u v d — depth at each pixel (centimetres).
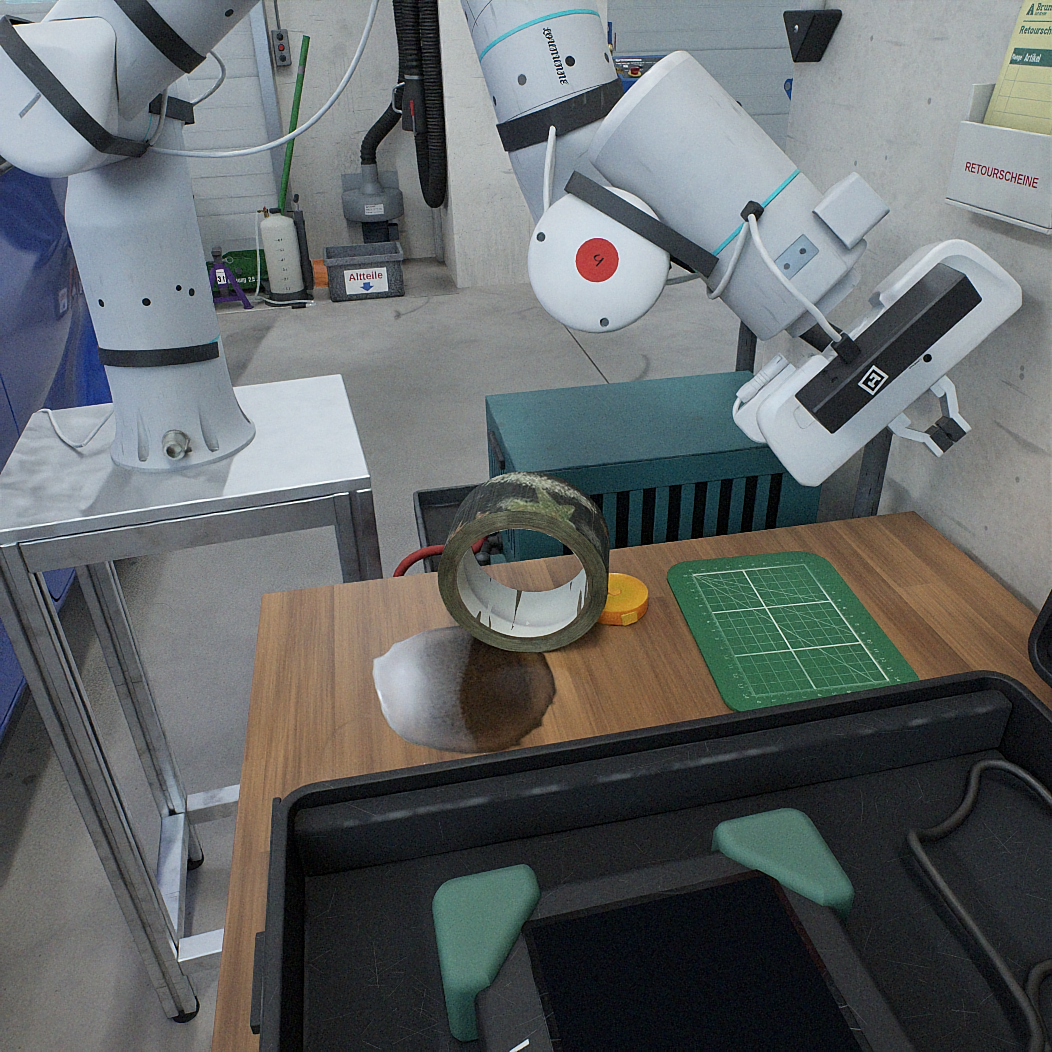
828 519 98.6
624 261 60.1
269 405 108.7
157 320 87.3
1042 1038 31.8
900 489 83.9
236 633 205.4
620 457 79.7
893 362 56.0
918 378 61.8
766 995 31.6
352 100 473.8
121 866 108.2
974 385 71.5
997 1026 34.1
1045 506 65.2
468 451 287.9
